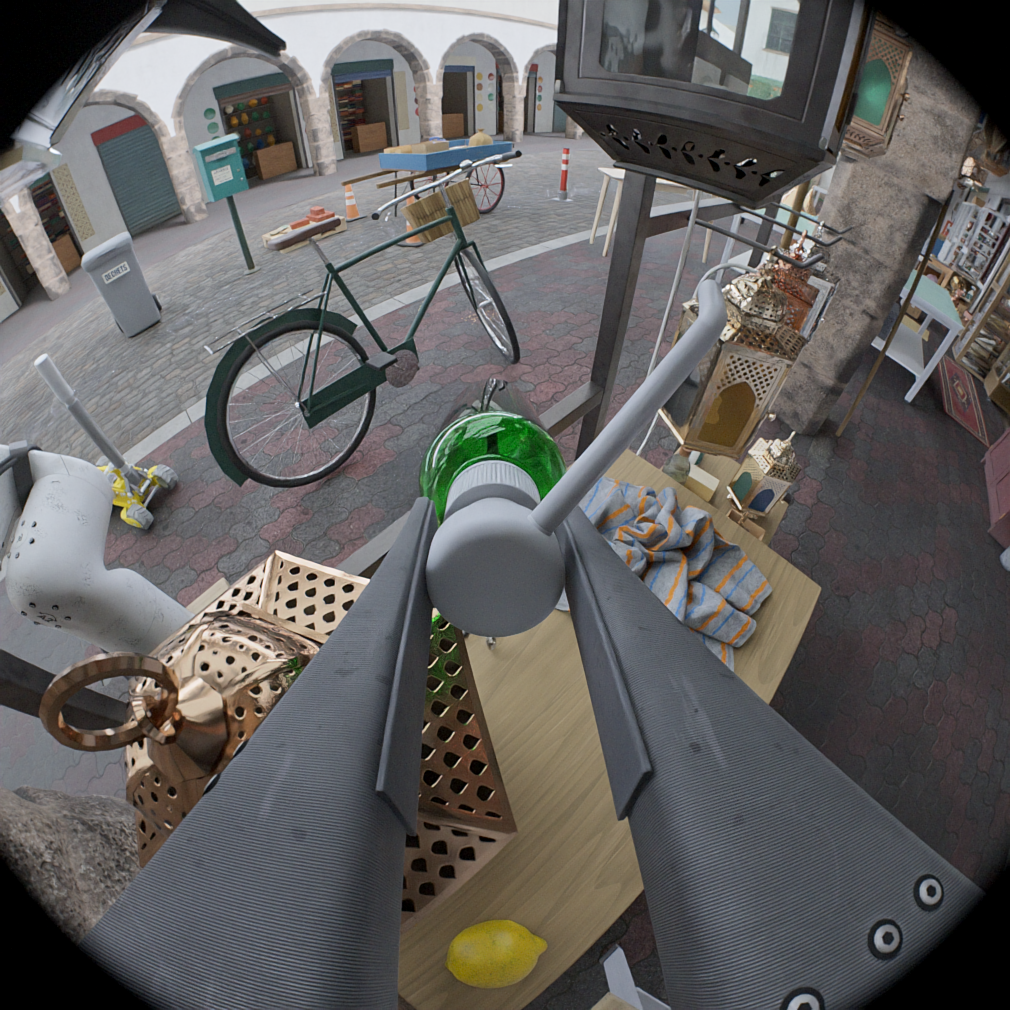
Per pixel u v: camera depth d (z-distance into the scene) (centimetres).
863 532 157.2
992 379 246.4
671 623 6.0
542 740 44.6
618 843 37.0
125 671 7.9
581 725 45.6
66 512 25.0
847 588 140.4
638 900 82.4
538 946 27.3
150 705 10.1
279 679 13.5
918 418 216.5
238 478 138.4
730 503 127.9
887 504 167.8
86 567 25.3
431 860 14.9
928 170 77.3
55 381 95.4
